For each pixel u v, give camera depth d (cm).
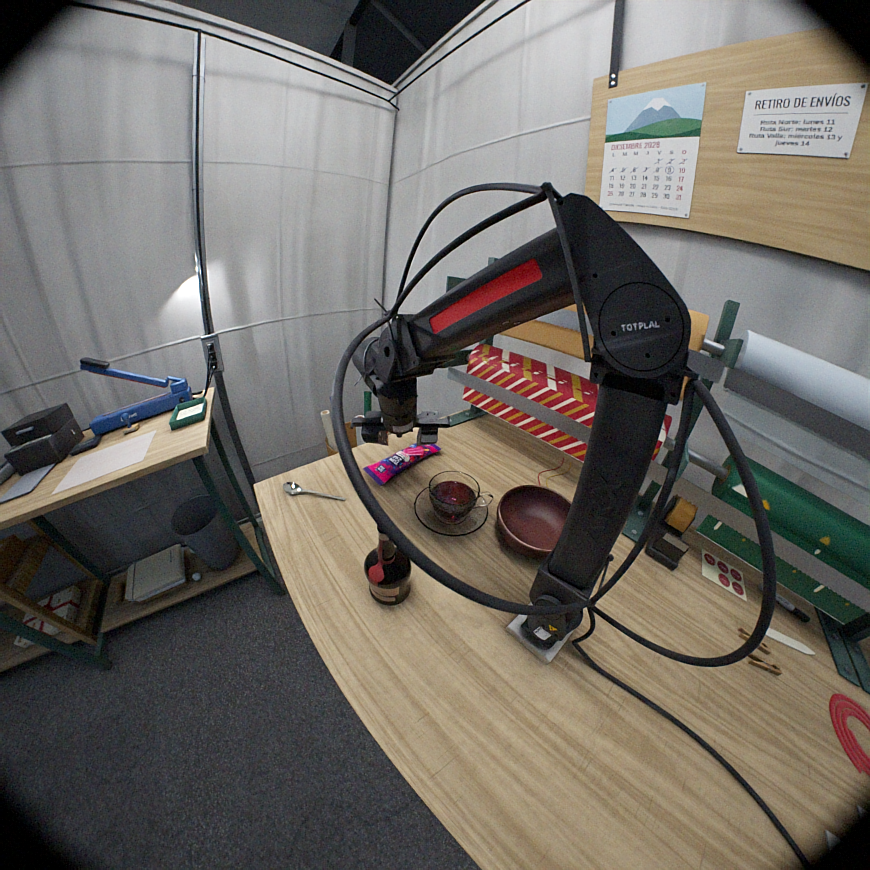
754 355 20.0
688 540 40.4
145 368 66.8
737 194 20.9
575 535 19.0
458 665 24.9
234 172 54.6
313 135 62.9
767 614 5.2
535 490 48.8
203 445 52.2
